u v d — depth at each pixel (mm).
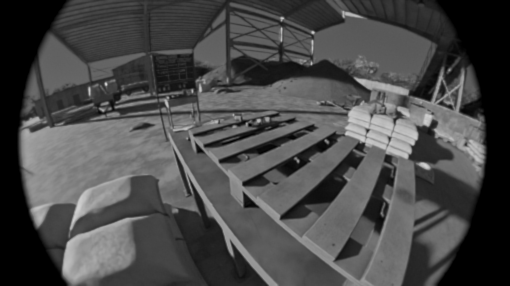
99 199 718
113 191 813
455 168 1665
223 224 530
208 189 664
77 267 289
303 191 461
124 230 576
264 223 505
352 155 921
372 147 725
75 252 345
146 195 923
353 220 337
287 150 709
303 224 369
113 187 850
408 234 247
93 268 328
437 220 918
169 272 505
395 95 5046
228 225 495
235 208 569
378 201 537
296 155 685
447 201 1079
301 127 993
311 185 485
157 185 1177
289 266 353
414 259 686
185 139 1156
